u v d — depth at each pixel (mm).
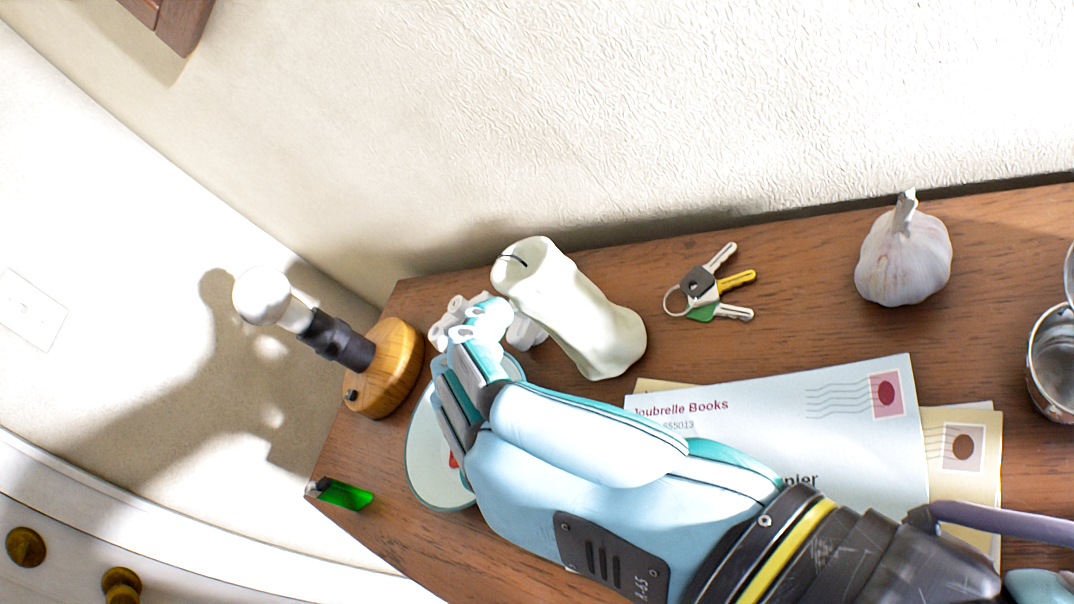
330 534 738
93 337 494
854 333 236
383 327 513
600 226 426
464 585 302
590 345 305
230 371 652
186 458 577
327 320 449
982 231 207
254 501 648
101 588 429
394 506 395
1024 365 161
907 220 192
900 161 249
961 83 187
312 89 372
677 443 125
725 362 282
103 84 453
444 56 305
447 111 354
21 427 393
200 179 616
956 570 66
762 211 338
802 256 285
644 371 318
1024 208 191
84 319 486
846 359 232
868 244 221
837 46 207
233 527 612
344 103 378
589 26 253
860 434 200
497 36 278
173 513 529
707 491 112
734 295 304
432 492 349
